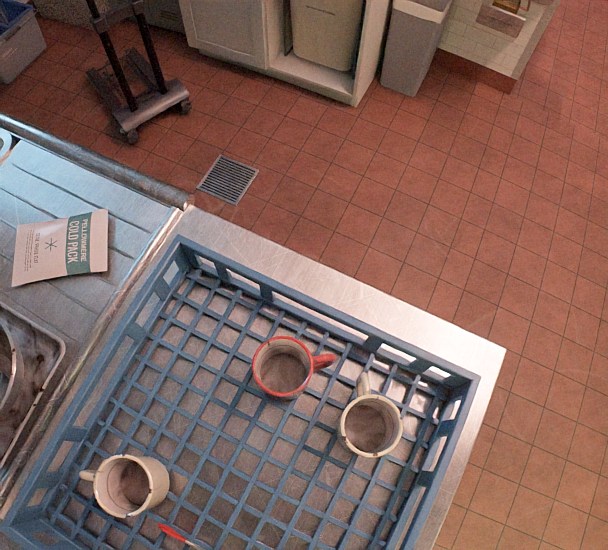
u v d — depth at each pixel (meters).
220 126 2.011
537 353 1.608
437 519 0.606
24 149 0.868
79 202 0.815
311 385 0.686
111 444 0.643
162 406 0.669
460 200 1.871
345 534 0.587
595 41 2.373
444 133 2.017
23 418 0.629
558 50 2.314
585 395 1.541
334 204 1.851
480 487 1.418
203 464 0.625
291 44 2.079
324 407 0.673
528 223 1.834
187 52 2.219
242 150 1.956
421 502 0.537
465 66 2.127
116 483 0.583
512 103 2.116
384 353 0.685
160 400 0.660
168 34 2.282
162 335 0.703
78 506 0.603
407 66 1.946
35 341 0.701
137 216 0.803
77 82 2.141
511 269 1.747
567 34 2.383
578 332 1.641
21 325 0.706
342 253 1.764
